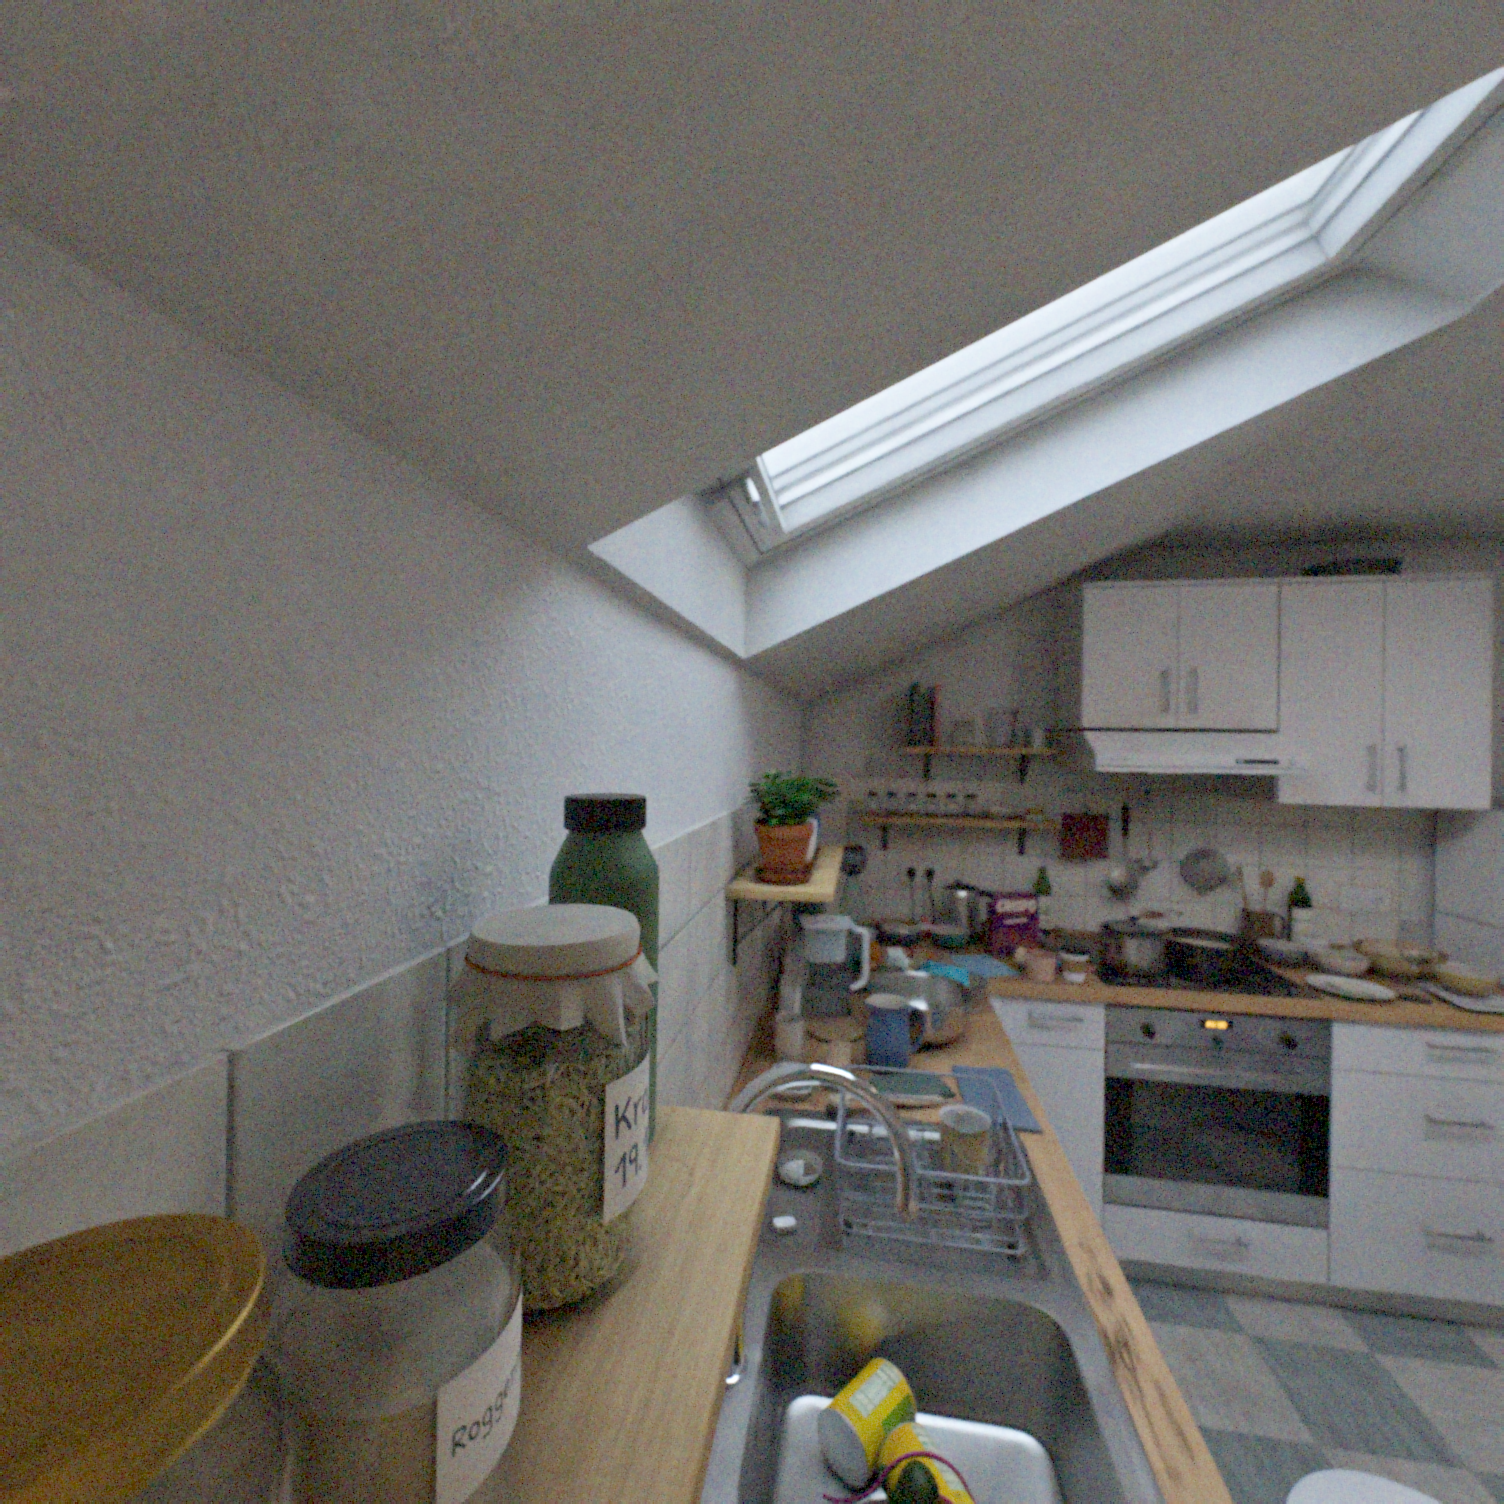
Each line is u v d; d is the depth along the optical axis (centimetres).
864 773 276.9
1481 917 221.7
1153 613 229.8
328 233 25.8
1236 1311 198.1
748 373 45.6
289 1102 31.6
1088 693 233.0
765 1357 82.9
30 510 22.0
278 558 31.3
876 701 276.3
